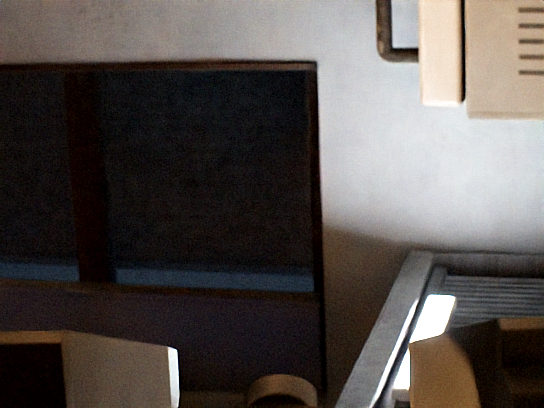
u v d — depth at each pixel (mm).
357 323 3052
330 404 3122
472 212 2916
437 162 2906
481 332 203
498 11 1636
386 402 2212
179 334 3434
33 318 3531
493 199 2897
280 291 3330
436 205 2932
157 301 3425
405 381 2245
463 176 2900
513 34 1639
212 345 3419
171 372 258
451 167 2902
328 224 3006
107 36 3019
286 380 172
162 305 3424
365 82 2899
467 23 1651
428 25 1675
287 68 2922
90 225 3479
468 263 2921
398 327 2478
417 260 2881
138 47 3007
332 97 2927
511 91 1659
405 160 2923
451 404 224
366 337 3055
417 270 2812
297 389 170
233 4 2926
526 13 1628
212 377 3443
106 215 3486
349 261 3017
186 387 3470
